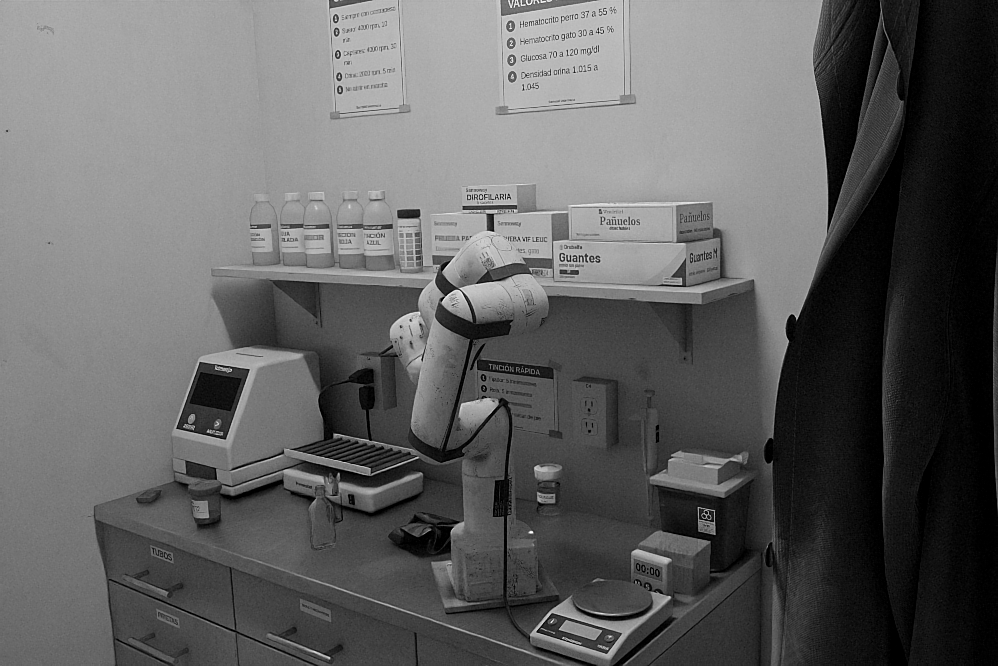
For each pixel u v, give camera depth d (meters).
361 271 1.882
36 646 1.861
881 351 0.622
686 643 1.373
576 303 1.743
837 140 0.636
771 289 1.513
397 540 1.650
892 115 0.582
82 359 1.895
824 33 0.647
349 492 1.827
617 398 1.717
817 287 0.632
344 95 2.022
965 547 0.599
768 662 1.612
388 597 1.453
